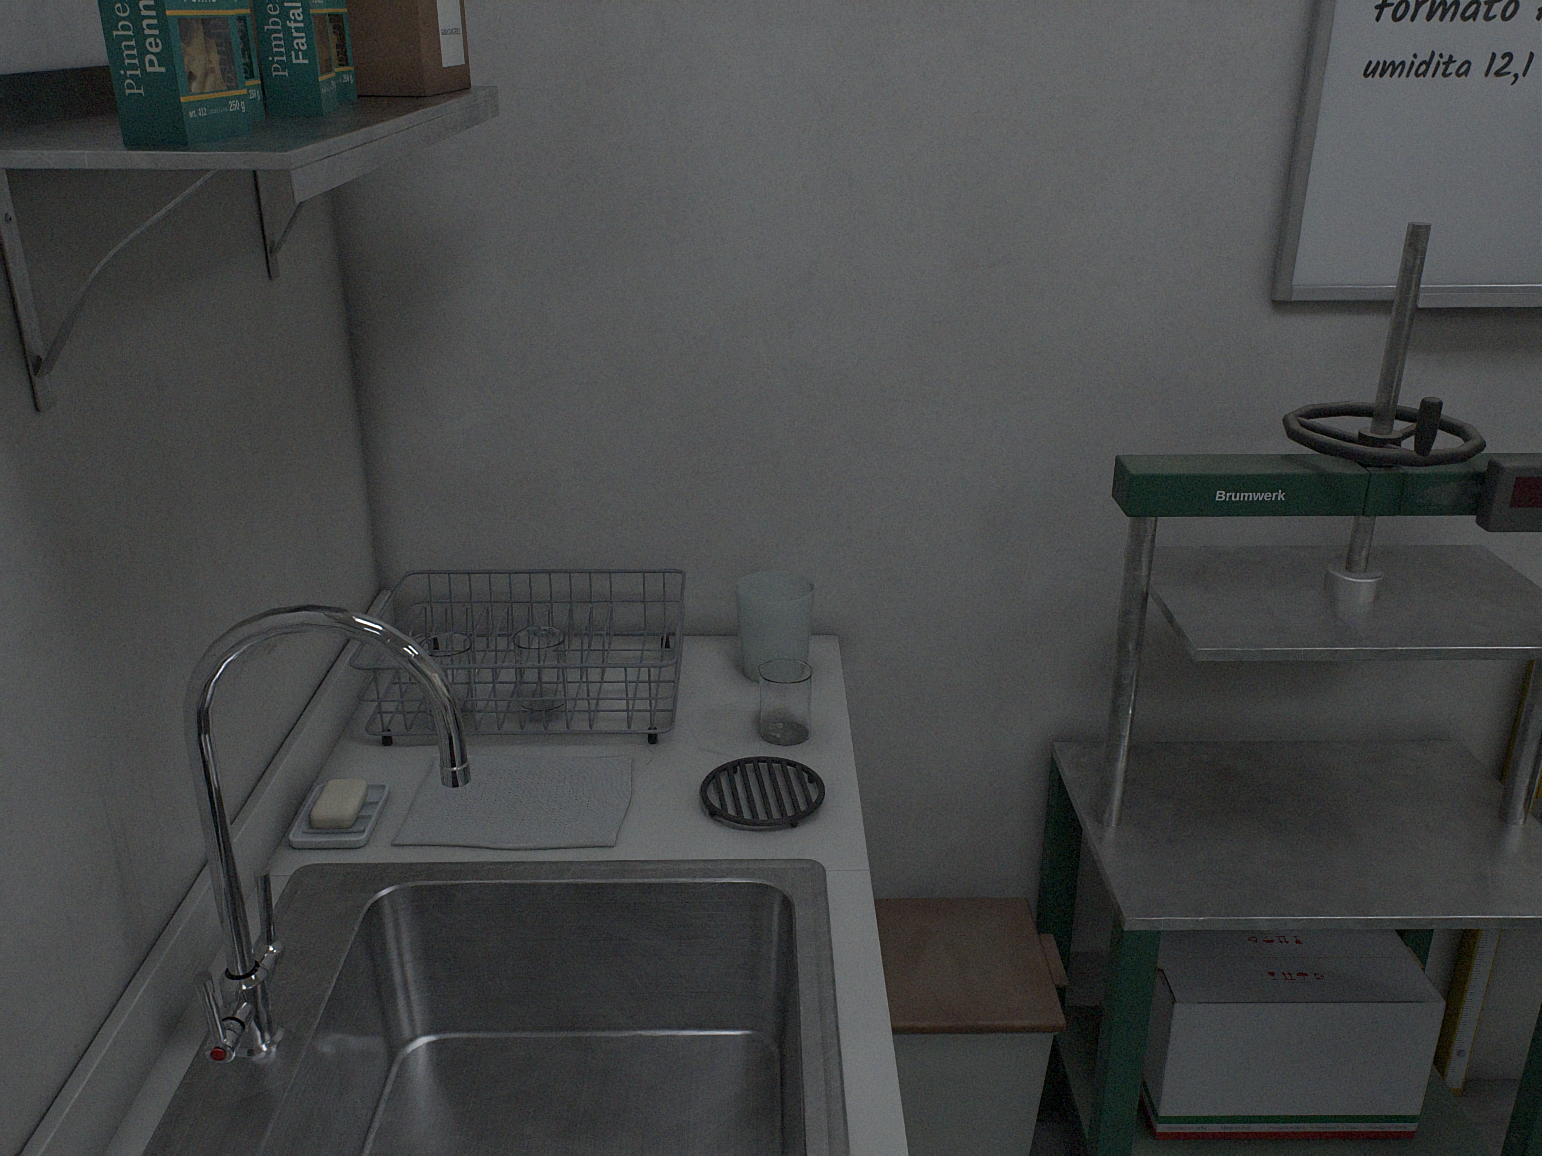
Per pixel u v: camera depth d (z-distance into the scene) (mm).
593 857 1545
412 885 1498
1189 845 1885
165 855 1308
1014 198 1846
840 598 2073
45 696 1089
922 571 2058
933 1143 2072
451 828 1591
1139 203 1851
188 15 929
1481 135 1812
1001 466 1995
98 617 1177
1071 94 1795
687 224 1851
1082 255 1877
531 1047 1545
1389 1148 2038
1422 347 1936
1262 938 2082
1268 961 2033
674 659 1735
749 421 1961
